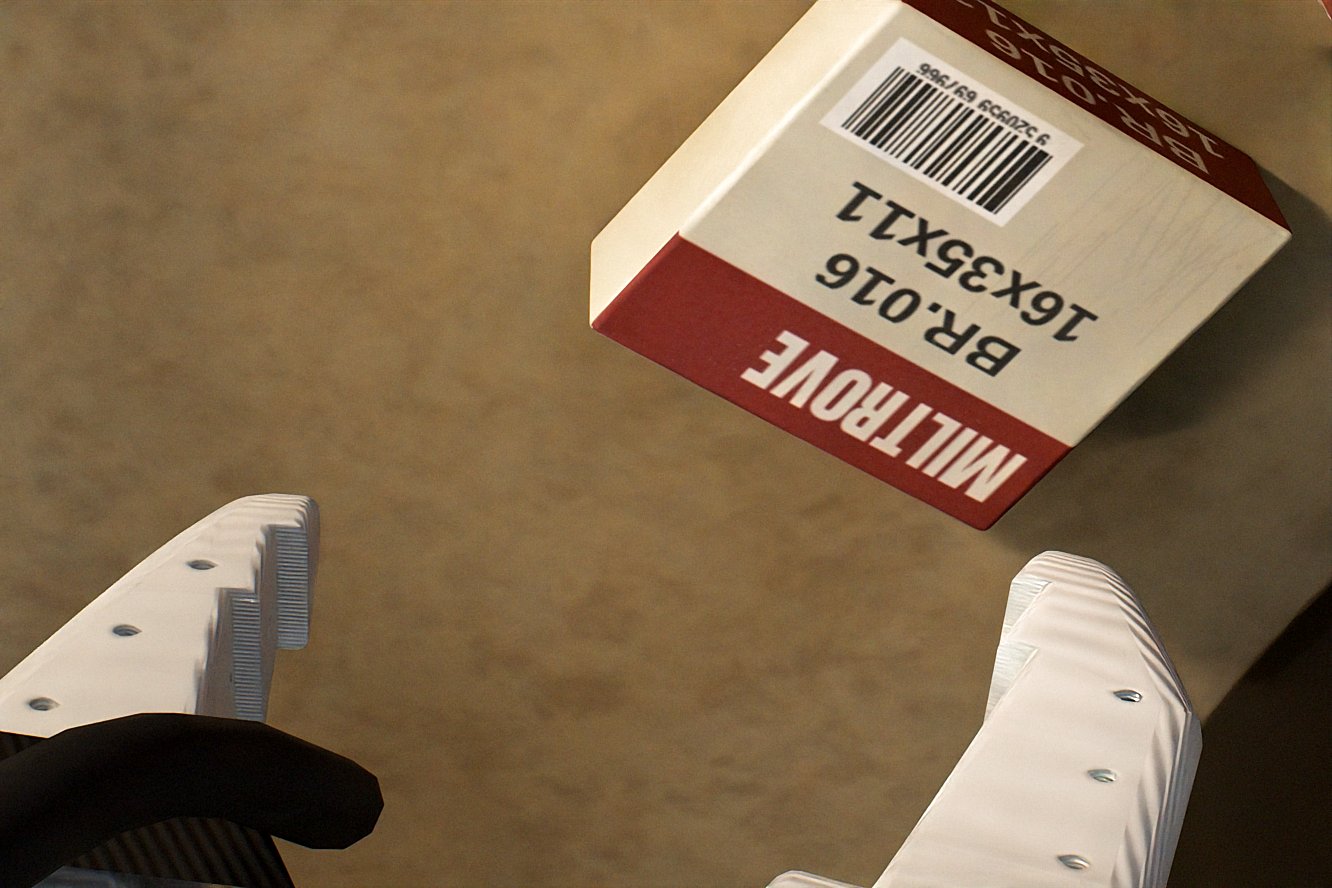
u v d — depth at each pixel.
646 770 0.299
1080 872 0.149
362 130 0.260
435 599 0.285
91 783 0.117
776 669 0.295
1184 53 0.269
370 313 0.269
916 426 0.260
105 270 0.262
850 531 0.288
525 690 0.292
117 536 0.276
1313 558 0.298
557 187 0.266
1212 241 0.255
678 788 0.300
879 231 0.250
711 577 0.288
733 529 0.286
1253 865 0.280
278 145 0.259
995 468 0.263
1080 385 0.260
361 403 0.273
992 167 0.249
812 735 0.300
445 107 0.260
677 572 0.287
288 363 0.270
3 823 0.112
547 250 0.268
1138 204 0.253
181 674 0.155
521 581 0.285
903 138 0.246
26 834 0.112
